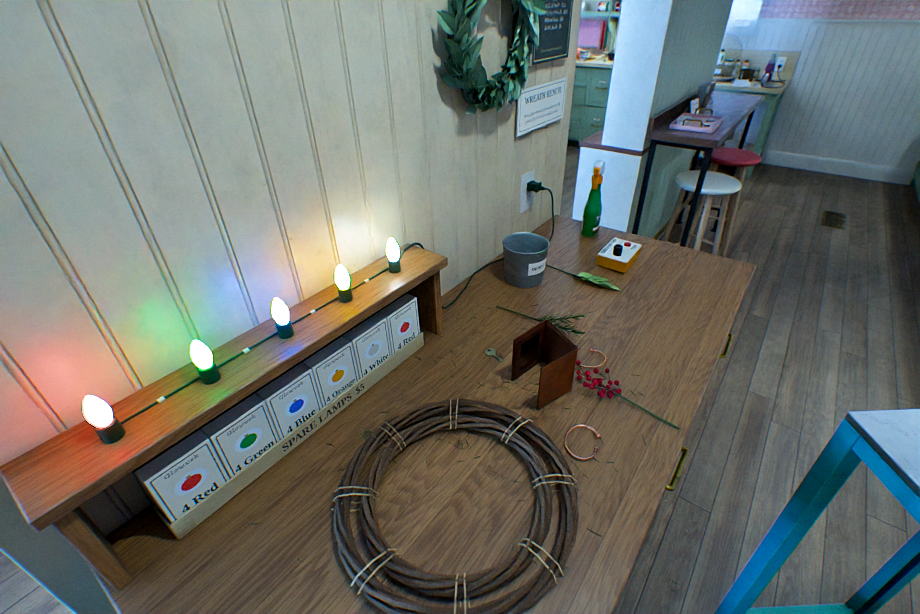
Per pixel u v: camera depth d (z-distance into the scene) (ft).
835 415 6.251
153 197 1.812
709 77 9.573
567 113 4.513
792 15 13.399
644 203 8.562
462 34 2.688
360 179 2.648
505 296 3.669
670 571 4.595
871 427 2.423
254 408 2.166
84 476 1.620
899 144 13.291
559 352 2.787
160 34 1.660
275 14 1.964
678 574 4.570
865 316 8.137
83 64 1.517
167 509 1.962
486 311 3.498
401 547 2.005
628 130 7.318
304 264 2.520
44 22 1.413
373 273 2.786
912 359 7.175
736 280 3.824
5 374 1.615
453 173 3.351
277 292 2.435
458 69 2.900
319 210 2.484
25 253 1.553
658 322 3.351
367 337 2.671
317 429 2.554
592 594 1.838
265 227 2.254
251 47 1.929
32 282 1.593
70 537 1.647
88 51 1.517
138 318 1.913
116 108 1.626
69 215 1.616
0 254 1.503
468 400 2.620
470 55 2.867
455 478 2.289
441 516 2.123
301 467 2.356
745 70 13.762
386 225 2.950
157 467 1.894
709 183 7.859
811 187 13.515
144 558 1.981
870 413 2.503
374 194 2.776
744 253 10.162
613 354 3.060
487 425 2.462
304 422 2.455
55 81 1.476
